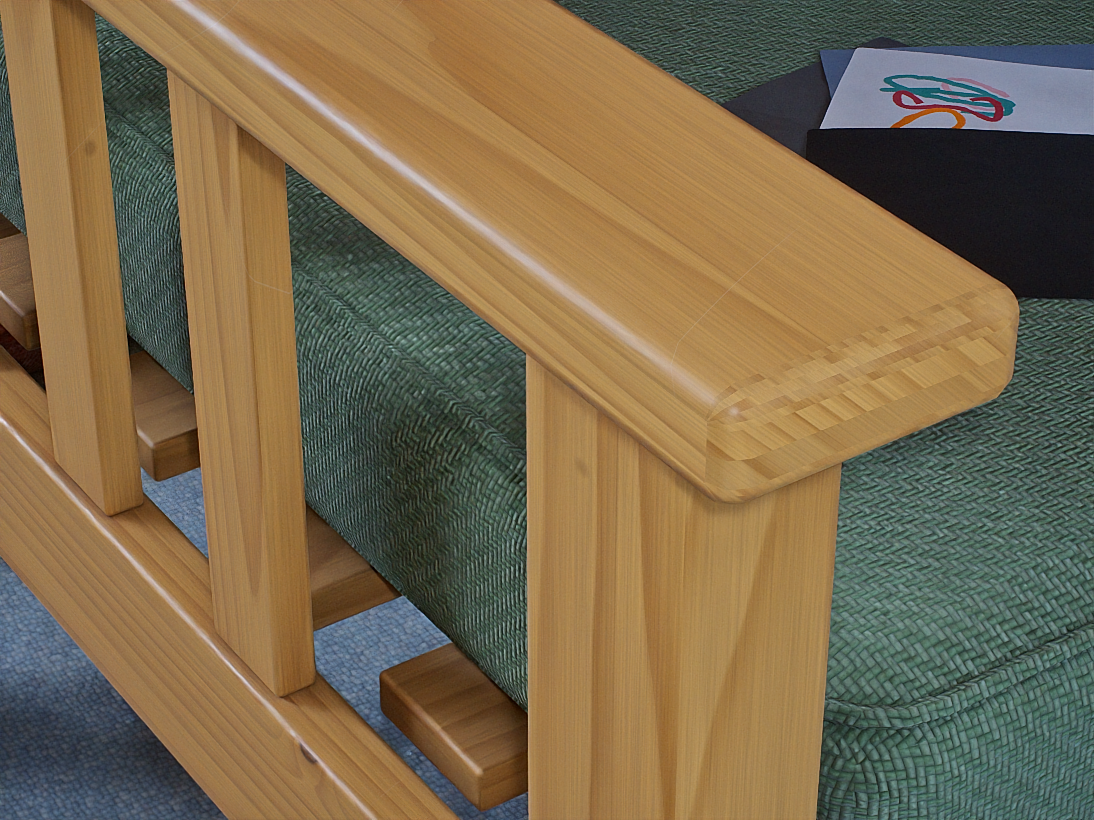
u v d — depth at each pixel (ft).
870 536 2.260
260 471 2.499
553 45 2.010
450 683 2.648
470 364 2.506
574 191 1.829
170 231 2.830
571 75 1.970
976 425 2.390
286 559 2.563
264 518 2.528
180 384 3.085
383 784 2.546
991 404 2.419
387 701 2.665
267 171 2.338
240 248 2.373
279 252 2.387
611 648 1.929
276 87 1.990
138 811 4.020
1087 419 2.394
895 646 2.155
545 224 1.792
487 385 2.481
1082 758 2.222
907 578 2.216
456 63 1.986
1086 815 2.267
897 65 2.966
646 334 1.686
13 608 4.422
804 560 1.881
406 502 2.550
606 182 1.839
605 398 1.729
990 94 2.896
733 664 1.890
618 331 1.698
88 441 2.863
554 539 1.949
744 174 1.848
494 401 2.464
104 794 4.051
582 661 1.973
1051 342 2.506
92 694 4.242
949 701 2.126
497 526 2.412
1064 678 2.184
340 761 2.573
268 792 2.709
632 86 1.956
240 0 2.074
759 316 1.697
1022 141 2.802
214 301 2.459
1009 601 2.203
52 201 2.725
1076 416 2.399
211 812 4.018
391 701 2.657
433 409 2.495
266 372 2.442
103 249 2.726
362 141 1.908
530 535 1.980
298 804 2.650
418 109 1.926
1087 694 2.195
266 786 2.708
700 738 1.907
